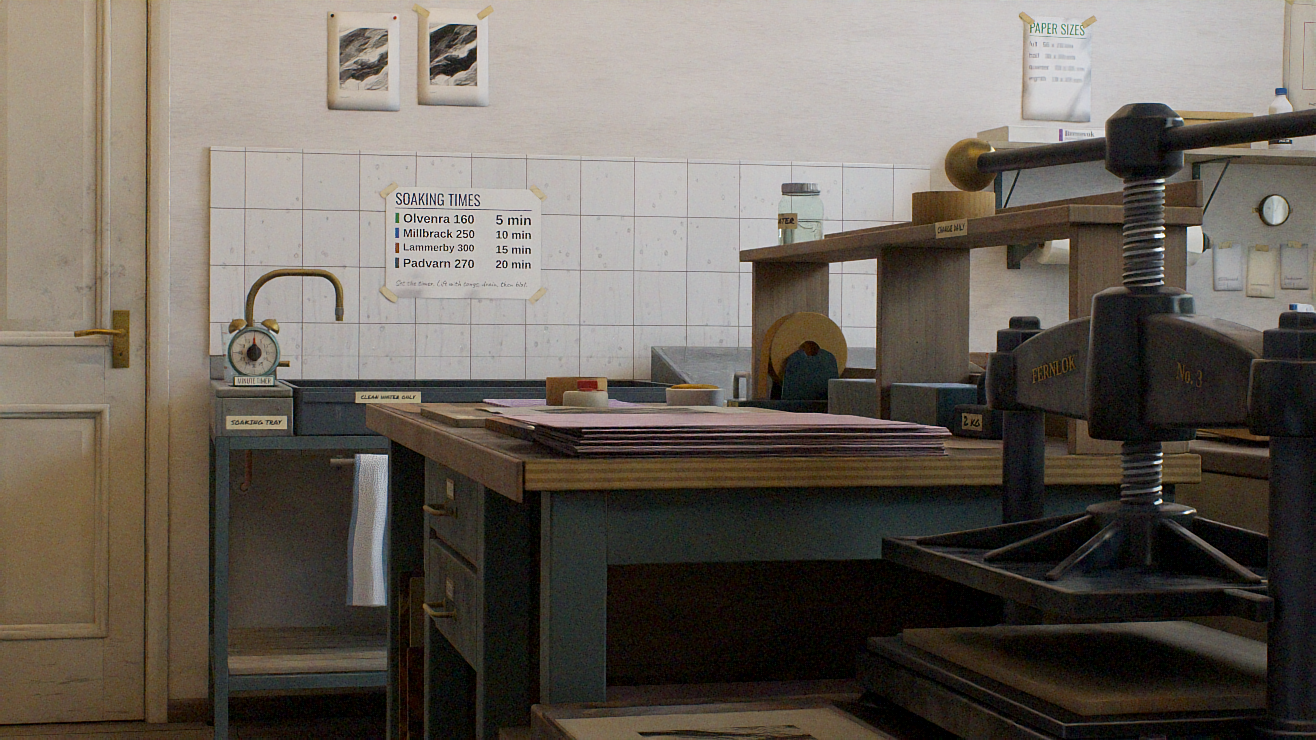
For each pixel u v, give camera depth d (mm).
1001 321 6015
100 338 5444
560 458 2138
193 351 5499
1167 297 1801
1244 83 6180
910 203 5935
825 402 3390
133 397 5467
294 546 5565
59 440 5430
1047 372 1985
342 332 5576
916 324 2899
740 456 2181
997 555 1809
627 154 5757
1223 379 1653
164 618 5477
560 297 5709
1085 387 1846
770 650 2744
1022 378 2044
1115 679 1717
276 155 5530
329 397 4795
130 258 5461
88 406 5436
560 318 5710
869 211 5908
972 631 1990
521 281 5682
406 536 3698
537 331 5696
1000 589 1731
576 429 2158
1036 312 6039
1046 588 1640
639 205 5756
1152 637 1958
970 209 2741
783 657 2749
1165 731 1603
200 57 5493
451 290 5639
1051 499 2278
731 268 5818
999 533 1910
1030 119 6027
